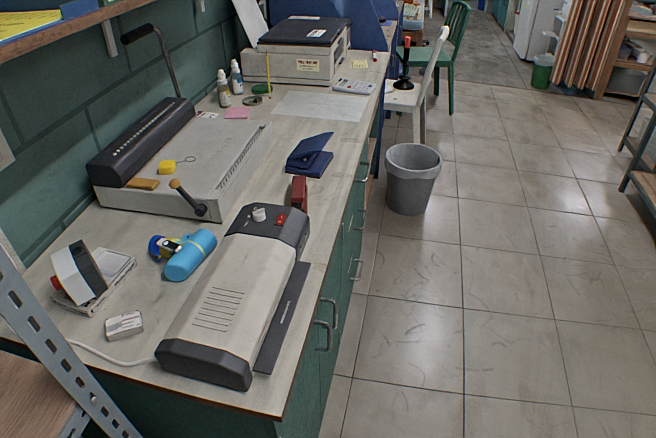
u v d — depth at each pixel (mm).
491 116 3169
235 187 941
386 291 1767
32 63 734
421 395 1385
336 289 1142
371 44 1954
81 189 937
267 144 1129
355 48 1983
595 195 2332
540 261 1898
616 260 1891
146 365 623
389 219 2148
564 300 1703
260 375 617
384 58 1817
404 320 1645
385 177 2458
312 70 1489
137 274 780
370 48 1968
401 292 1761
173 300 731
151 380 602
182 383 601
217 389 596
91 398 458
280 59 1485
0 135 649
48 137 810
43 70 764
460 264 1890
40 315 368
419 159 2193
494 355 1503
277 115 1333
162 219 914
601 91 3560
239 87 1456
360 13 1869
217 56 1535
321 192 994
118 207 930
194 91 1411
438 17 6044
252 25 1560
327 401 1372
